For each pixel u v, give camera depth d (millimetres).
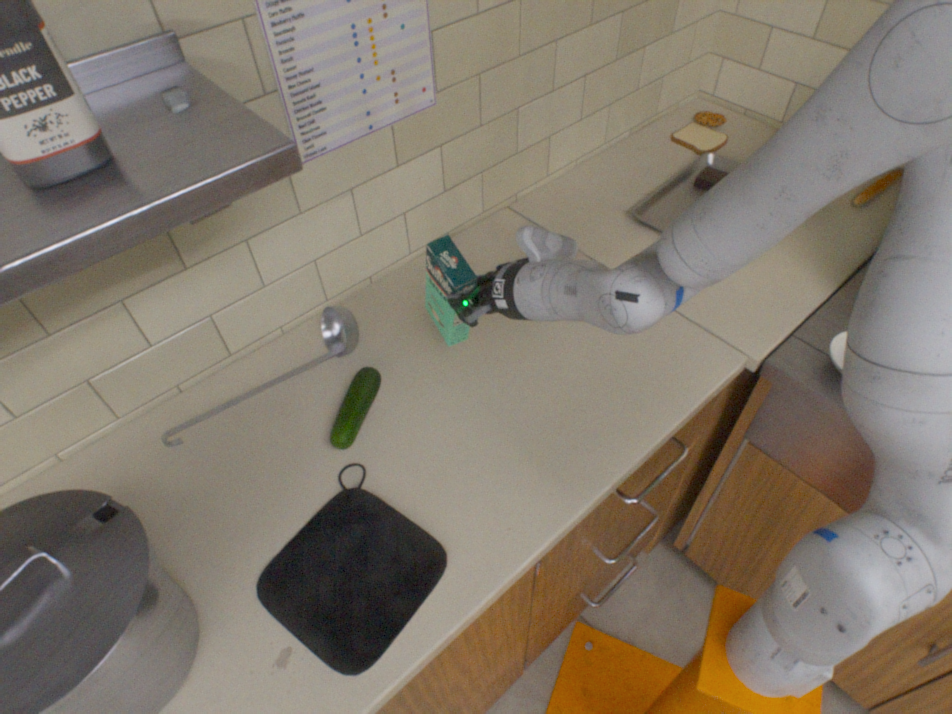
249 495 917
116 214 547
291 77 866
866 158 372
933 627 1109
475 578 823
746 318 1121
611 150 1509
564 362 1067
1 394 848
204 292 975
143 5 705
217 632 788
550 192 1401
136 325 929
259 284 1039
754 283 1181
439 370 1064
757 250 485
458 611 795
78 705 584
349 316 1047
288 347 1112
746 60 1528
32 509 673
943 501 482
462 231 1323
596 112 1409
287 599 803
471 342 1105
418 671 773
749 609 718
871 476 1037
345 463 948
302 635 773
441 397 1025
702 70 1618
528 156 1331
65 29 669
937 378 408
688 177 1412
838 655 573
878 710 1362
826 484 1124
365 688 740
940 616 1083
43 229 536
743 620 721
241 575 837
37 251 517
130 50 709
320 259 1099
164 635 684
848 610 517
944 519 491
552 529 865
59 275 538
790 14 1397
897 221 429
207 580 834
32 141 546
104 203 559
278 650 771
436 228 1261
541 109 1273
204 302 985
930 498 487
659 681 1528
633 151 1503
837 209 1324
